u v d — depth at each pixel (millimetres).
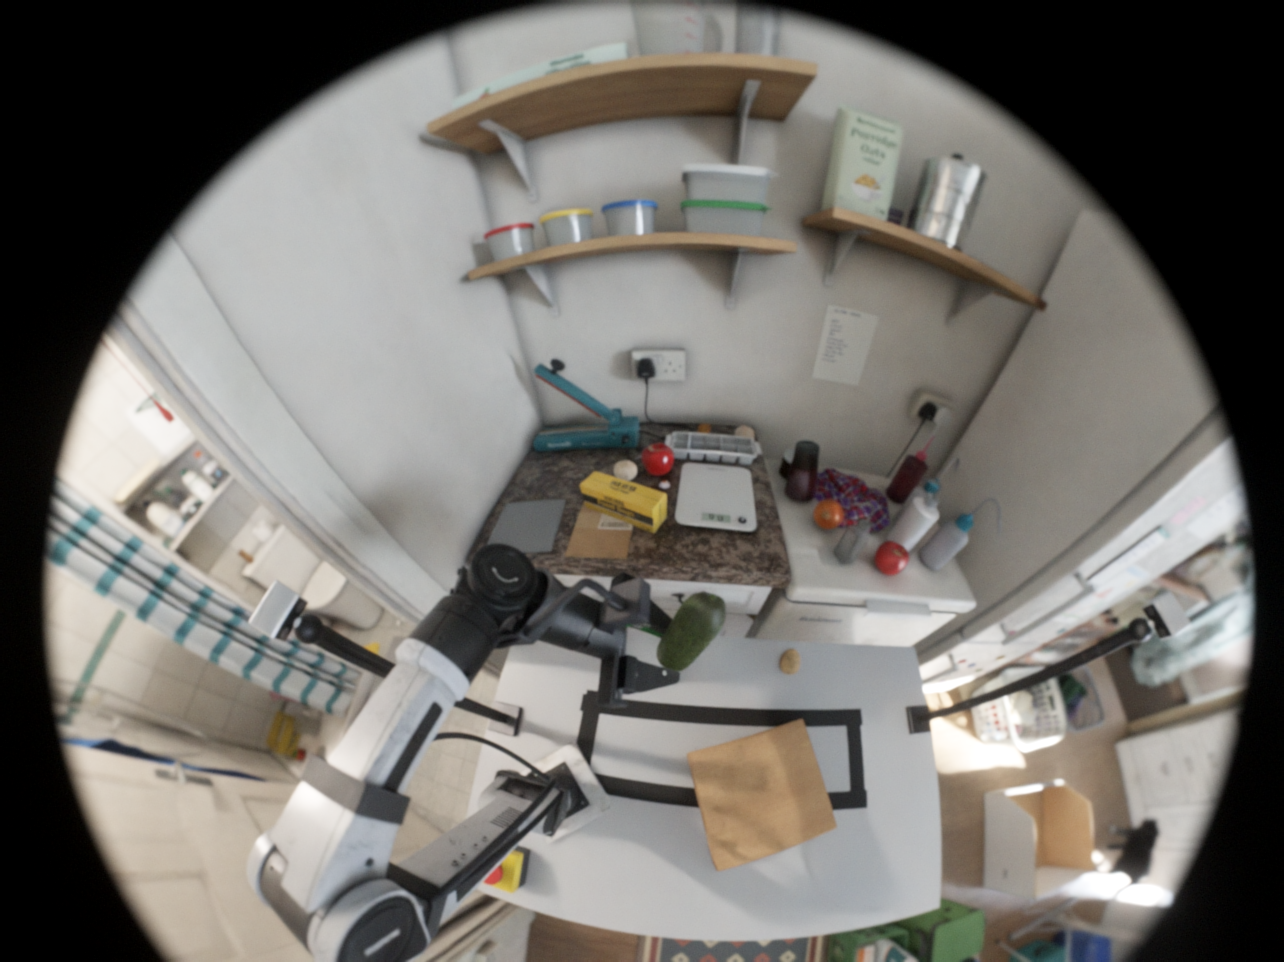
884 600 571
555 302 551
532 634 237
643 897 354
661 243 325
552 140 214
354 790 94
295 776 936
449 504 530
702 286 507
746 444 742
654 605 357
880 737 457
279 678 784
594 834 413
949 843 776
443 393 444
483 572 209
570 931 777
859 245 337
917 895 284
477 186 271
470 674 181
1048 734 886
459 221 290
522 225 314
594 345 663
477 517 630
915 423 675
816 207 295
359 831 87
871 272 380
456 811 1033
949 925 434
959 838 774
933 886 284
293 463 204
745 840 361
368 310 232
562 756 475
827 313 499
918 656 848
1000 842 639
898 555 531
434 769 1131
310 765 96
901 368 554
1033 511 400
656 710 525
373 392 299
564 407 837
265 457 170
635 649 590
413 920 89
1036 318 237
